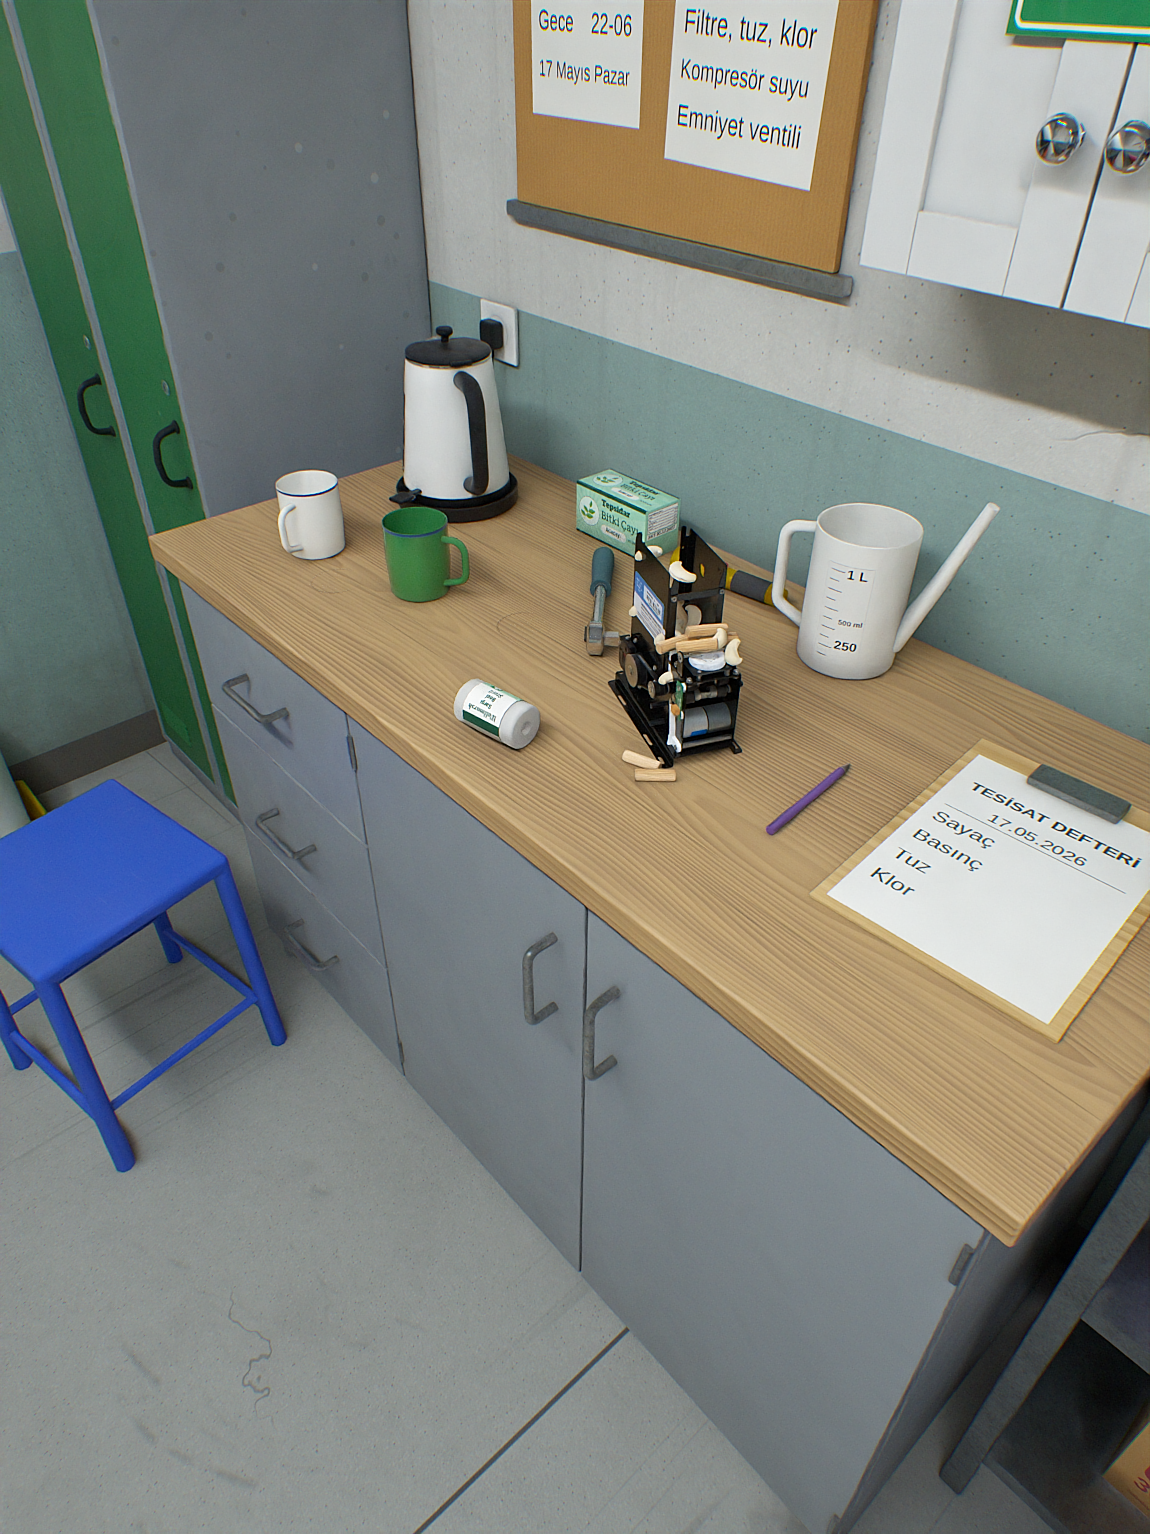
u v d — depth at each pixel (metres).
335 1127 1.706
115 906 1.478
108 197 1.425
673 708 1.010
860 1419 0.991
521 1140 1.381
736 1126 0.937
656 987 0.941
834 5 1.016
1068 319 0.988
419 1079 1.616
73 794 2.372
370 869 1.388
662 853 0.945
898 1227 0.812
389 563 1.282
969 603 1.196
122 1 1.250
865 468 1.226
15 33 1.432
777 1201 0.937
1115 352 0.969
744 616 1.284
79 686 2.314
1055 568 1.101
